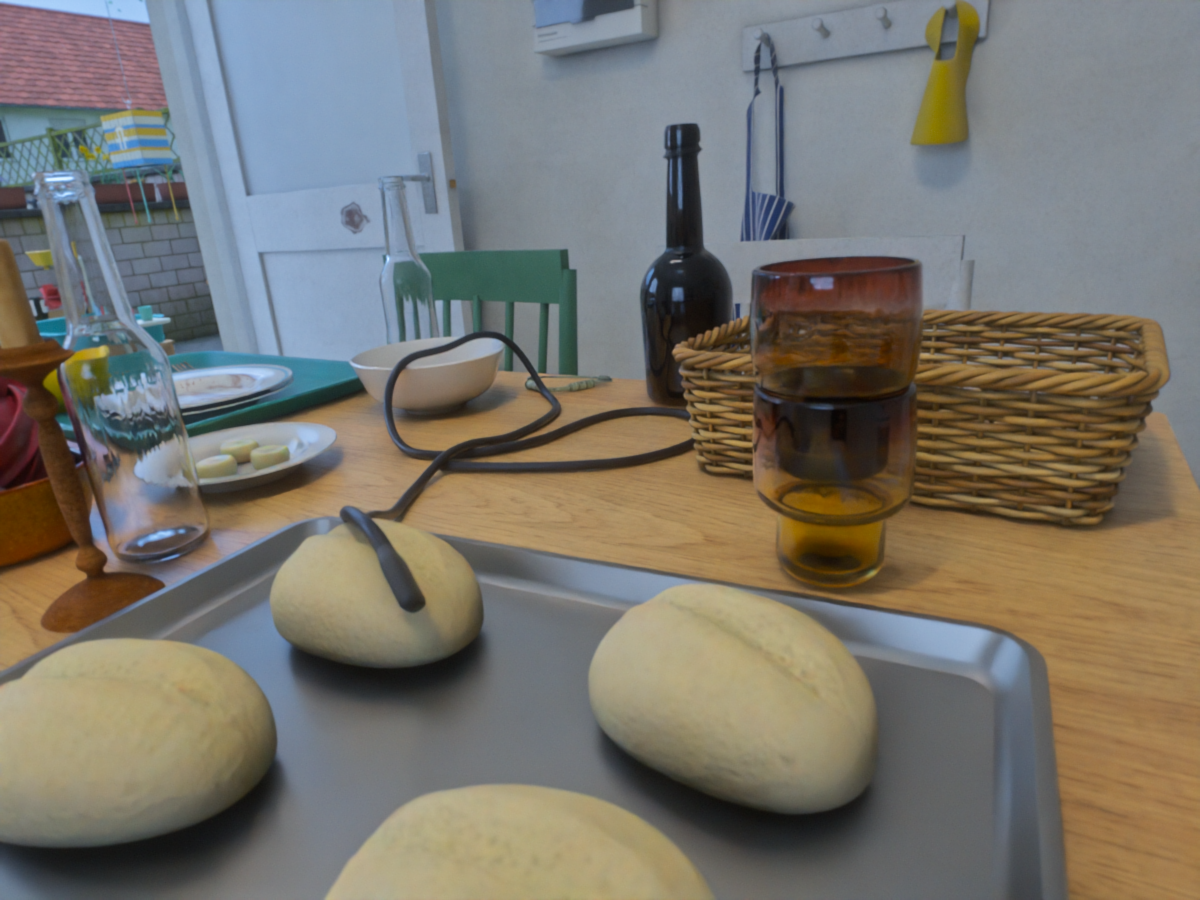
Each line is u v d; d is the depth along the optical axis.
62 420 0.805
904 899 0.208
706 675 0.236
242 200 2.391
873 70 1.618
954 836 0.226
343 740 0.288
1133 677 0.292
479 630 0.340
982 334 0.558
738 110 1.781
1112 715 0.273
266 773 0.273
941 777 0.249
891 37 1.566
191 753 0.238
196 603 0.390
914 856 0.221
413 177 1.931
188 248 6.556
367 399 0.811
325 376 0.914
